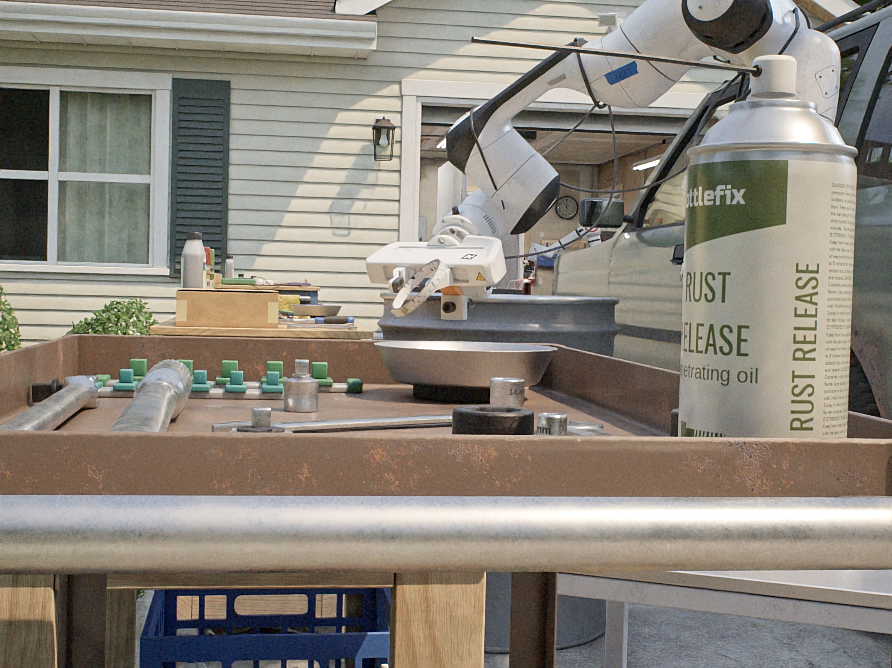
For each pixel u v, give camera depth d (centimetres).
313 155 849.2
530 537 34.3
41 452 39.8
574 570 35.0
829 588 129.7
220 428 72.6
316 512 33.7
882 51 334.9
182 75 834.9
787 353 45.5
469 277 167.3
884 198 308.9
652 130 899.0
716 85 885.9
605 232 1366.1
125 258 853.0
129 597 184.8
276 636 153.7
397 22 853.9
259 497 34.1
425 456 41.5
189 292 280.3
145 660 151.4
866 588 129.6
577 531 34.5
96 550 32.8
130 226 854.4
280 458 40.8
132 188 854.4
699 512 35.2
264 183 845.4
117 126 853.0
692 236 47.8
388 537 33.7
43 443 39.8
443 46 857.8
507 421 51.9
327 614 288.9
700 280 47.2
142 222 854.5
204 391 93.7
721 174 46.3
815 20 893.4
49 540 32.5
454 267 167.7
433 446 41.5
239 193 842.9
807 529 35.4
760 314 45.6
